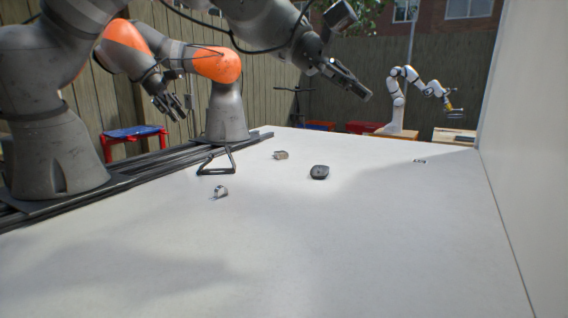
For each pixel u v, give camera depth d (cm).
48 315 45.2
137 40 94.7
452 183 100.3
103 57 92.3
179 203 83.8
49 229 69.7
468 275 54.7
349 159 127.2
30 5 168.8
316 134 178.0
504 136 90.0
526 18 88.1
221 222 73.4
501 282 52.9
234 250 61.9
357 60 485.4
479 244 64.6
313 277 53.9
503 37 126.6
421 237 67.2
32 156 75.7
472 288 51.4
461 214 78.3
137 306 47.0
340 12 51.6
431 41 428.5
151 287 51.2
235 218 75.4
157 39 127.6
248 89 369.9
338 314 45.7
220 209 80.3
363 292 50.3
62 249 61.9
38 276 53.7
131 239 65.7
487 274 55.0
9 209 76.4
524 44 84.8
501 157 89.1
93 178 84.5
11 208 76.7
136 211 78.9
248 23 54.7
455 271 55.8
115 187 89.7
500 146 93.4
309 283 52.4
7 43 66.6
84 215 76.5
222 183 99.0
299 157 129.8
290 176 106.1
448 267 56.9
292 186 96.8
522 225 58.9
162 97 99.5
